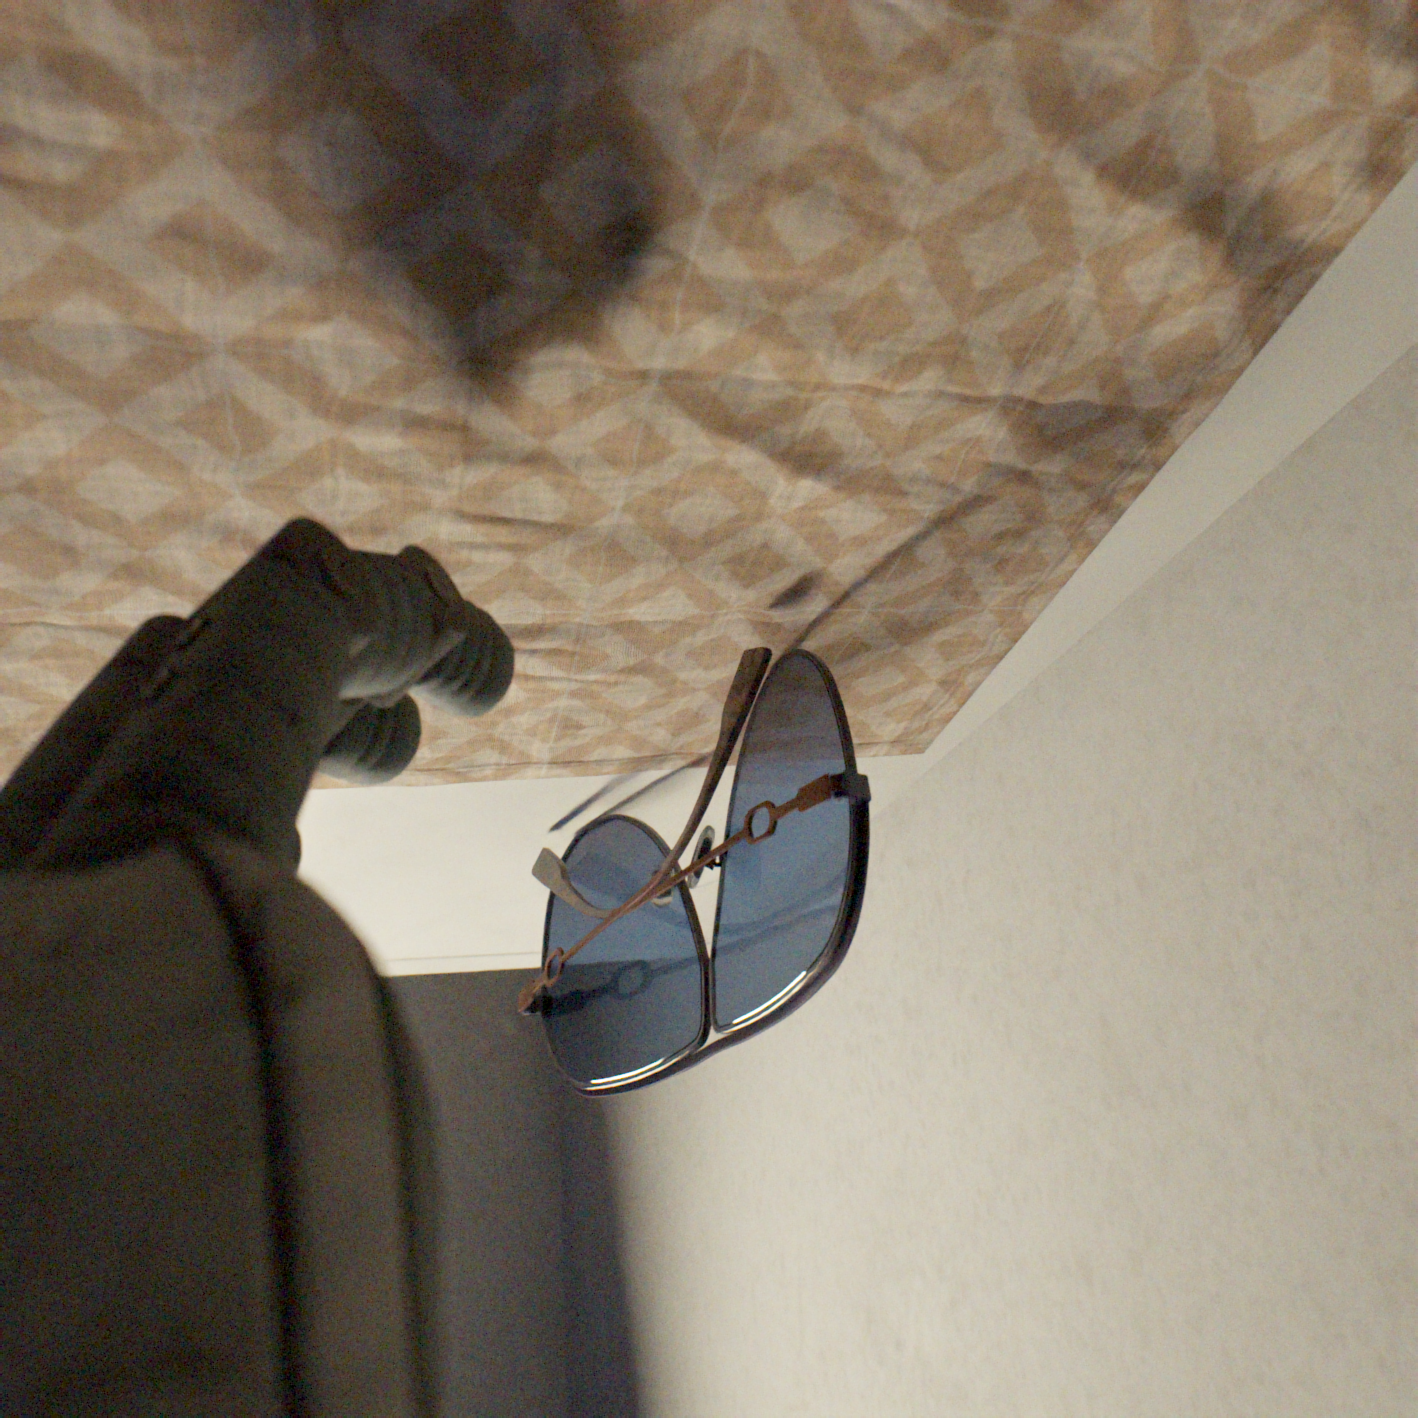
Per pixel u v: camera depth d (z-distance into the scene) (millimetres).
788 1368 329
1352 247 168
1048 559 220
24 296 125
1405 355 208
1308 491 222
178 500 156
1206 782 231
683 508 182
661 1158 434
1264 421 200
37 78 106
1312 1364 188
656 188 132
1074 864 261
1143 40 130
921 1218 287
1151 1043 231
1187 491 213
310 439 152
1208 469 209
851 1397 299
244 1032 50
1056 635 250
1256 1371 196
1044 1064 258
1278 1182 200
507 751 235
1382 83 142
